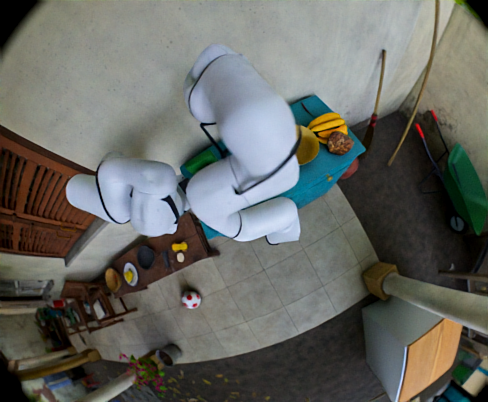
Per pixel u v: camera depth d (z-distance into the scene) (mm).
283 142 149
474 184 664
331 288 1290
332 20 345
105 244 1082
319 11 304
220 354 1313
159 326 1491
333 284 1295
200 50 363
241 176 207
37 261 555
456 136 772
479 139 463
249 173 196
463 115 556
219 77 159
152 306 1560
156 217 225
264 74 557
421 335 439
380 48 504
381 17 288
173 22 237
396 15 243
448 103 677
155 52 297
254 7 269
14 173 241
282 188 223
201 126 243
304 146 701
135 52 261
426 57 544
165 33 258
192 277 1548
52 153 300
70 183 214
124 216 249
